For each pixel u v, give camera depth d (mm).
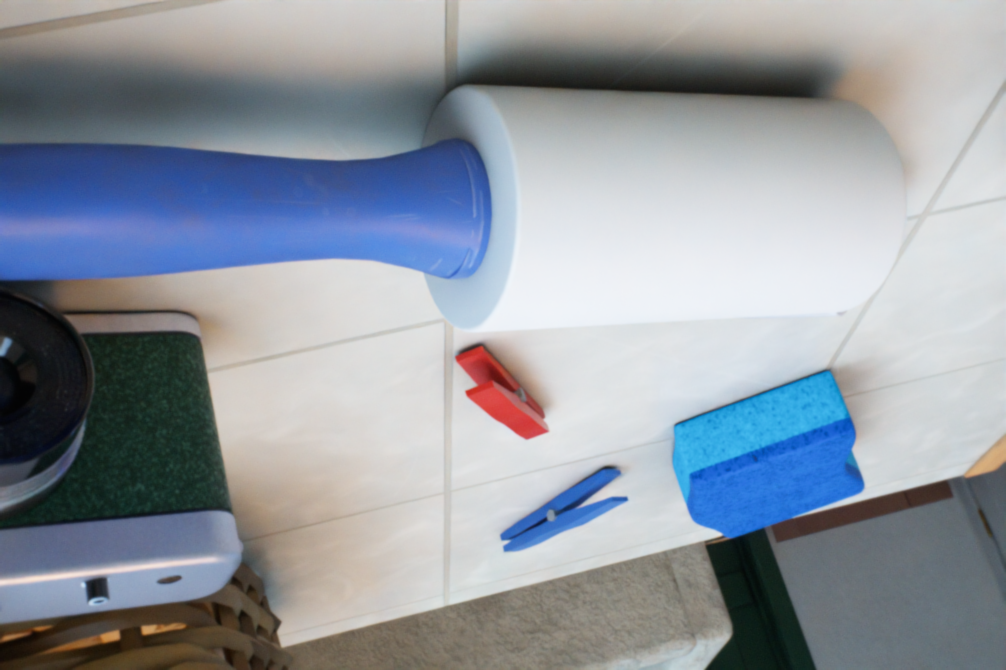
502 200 259
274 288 337
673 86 304
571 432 490
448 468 489
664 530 650
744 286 288
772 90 316
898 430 604
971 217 414
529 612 1206
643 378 461
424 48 267
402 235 260
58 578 288
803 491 548
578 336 414
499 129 259
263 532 498
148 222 234
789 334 461
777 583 4282
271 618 513
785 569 4316
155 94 258
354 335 373
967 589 4314
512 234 256
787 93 319
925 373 540
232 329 350
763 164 281
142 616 392
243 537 497
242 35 249
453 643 1190
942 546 4377
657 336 431
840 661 4188
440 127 284
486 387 393
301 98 271
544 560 640
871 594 4292
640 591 1219
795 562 4328
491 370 408
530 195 255
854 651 4204
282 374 382
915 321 483
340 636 1188
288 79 264
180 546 302
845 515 4400
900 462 655
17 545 286
